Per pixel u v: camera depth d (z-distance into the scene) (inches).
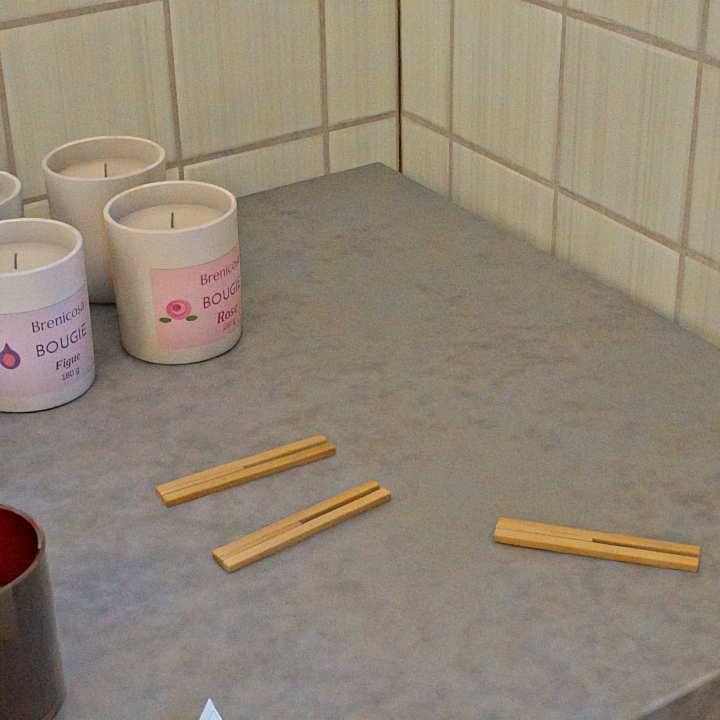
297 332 35.42
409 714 23.55
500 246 39.63
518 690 23.99
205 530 28.20
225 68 41.84
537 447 30.60
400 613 25.84
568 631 25.30
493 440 30.88
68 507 28.98
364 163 46.07
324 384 33.14
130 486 29.61
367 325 35.67
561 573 26.76
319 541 27.81
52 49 38.67
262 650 25.03
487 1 40.32
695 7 33.46
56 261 32.38
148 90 40.77
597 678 24.20
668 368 33.47
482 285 37.51
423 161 45.61
